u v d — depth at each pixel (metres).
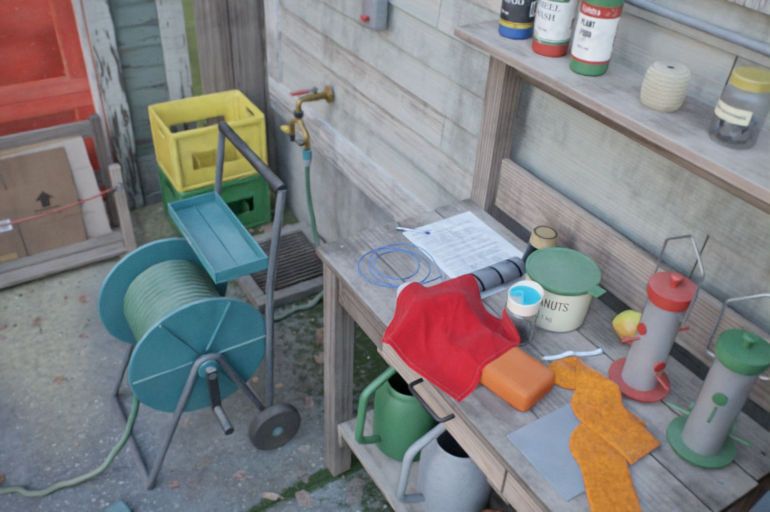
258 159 1.873
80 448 2.212
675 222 1.482
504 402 1.326
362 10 2.181
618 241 1.533
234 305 1.951
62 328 2.640
